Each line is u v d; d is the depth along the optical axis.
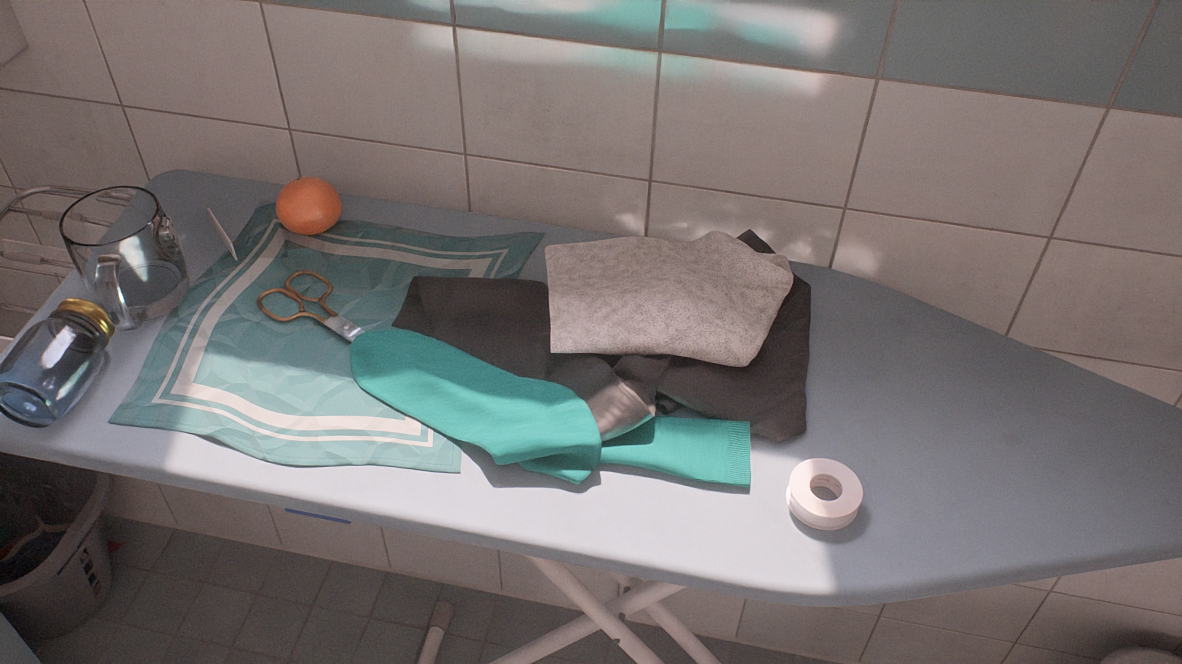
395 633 1.659
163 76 1.082
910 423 0.856
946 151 0.946
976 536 0.778
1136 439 0.848
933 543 0.773
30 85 1.132
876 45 0.888
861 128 0.949
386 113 1.054
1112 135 0.900
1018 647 1.504
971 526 0.784
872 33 0.881
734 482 0.801
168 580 1.721
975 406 0.871
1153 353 1.062
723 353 0.874
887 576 0.752
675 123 0.988
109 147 1.174
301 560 1.753
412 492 0.798
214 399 0.860
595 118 1.004
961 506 0.797
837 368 0.900
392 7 0.964
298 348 0.905
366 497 0.794
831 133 0.959
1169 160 0.905
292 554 1.761
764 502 0.797
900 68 0.898
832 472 0.797
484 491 0.800
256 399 0.861
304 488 0.799
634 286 0.929
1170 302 1.012
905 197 0.992
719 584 0.752
